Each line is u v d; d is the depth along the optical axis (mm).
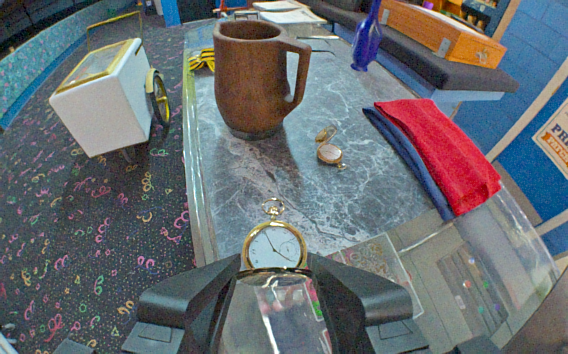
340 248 262
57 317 853
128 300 993
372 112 414
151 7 5211
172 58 2827
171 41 3364
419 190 317
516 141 1211
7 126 2034
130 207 1346
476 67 548
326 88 486
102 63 1337
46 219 1231
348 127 400
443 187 294
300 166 338
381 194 311
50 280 976
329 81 508
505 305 312
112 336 862
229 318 227
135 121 1226
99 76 949
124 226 1260
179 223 1297
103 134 1198
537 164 1059
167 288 71
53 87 2651
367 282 76
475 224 398
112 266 1097
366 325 59
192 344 62
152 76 1411
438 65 473
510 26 925
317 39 717
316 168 337
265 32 290
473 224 404
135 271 1096
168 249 1193
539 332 143
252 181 319
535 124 1010
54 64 3210
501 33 1023
